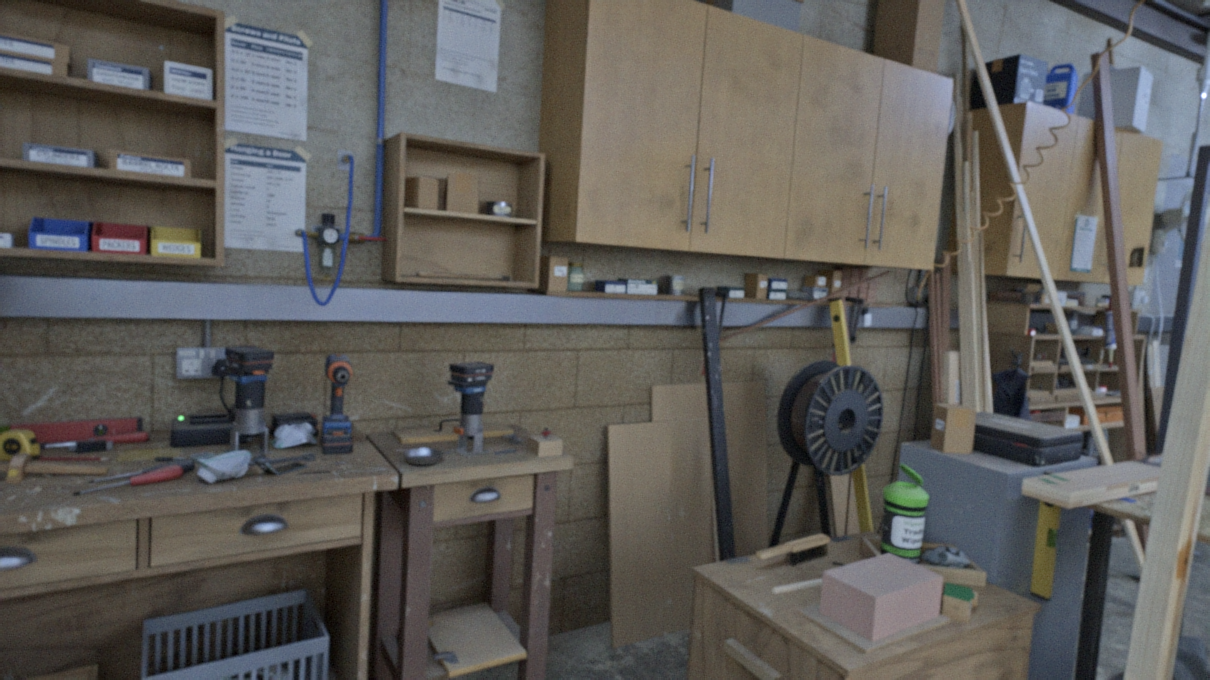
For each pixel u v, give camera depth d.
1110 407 4.106
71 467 1.582
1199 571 3.840
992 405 3.633
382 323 2.267
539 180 2.289
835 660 1.549
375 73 2.175
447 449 2.158
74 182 1.829
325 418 1.924
